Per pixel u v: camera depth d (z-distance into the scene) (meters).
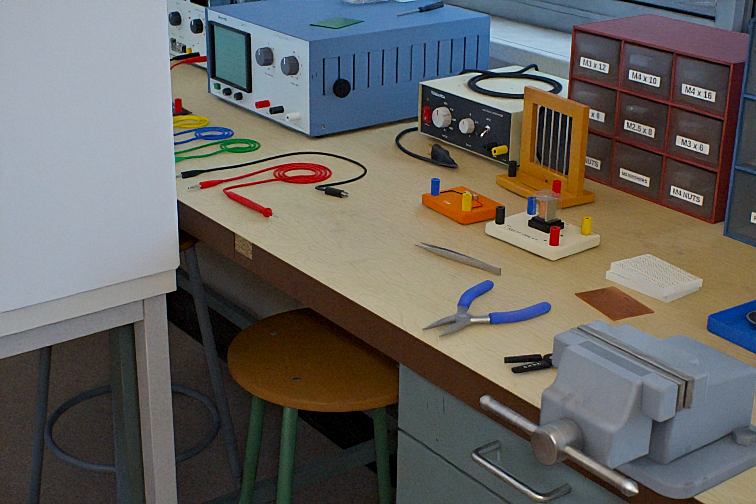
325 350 1.756
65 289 1.428
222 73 1.952
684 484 0.925
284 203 1.537
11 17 1.288
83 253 1.428
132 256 1.470
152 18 1.389
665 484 0.928
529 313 1.222
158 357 1.558
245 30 1.868
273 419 2.822
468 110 1.708
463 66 1.994
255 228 1.454
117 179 1.425
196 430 2.771
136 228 1.461
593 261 1.372
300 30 1.792
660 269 1.309
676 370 0.911
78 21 1.336
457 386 1.148
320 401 1.620
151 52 1.402
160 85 1.422
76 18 1.333
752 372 0.981
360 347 1.767
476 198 1.510
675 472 0.939
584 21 2.045
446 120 1.737
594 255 1.389
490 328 1.207
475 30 1.907
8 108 1.317
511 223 1.436
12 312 1.402
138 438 1.996
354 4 1.988
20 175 1.349
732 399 0.974
